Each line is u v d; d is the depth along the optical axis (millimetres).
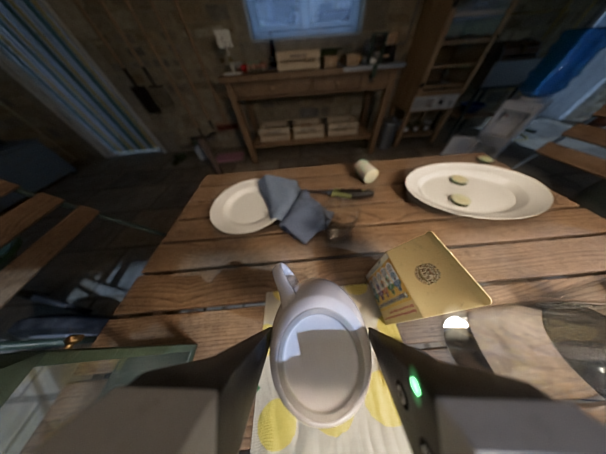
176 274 307
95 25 1439
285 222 347
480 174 450
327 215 369
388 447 164
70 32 1458
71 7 1357
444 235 335
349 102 2066
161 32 1499
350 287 273
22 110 1881
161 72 1713
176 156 2152
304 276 291
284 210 378
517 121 1256
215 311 259
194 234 374
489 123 1348
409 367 58
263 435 173
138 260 1138
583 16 1497
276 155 2150
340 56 1721
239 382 60
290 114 2120
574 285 258
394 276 193
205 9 1419
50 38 1518
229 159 2082
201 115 2060
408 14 1524
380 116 1690
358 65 1375
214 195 473
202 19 1458
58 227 473
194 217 414
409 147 2104
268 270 303
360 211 396
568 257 289
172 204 1552
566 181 1476
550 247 304
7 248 626
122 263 1129
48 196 485
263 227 348
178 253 340
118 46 1550
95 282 1041
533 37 1710
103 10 1384
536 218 353
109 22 1434
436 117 2210
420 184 439
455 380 51
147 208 1531
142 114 1998
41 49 1567
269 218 372
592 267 275
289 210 383
